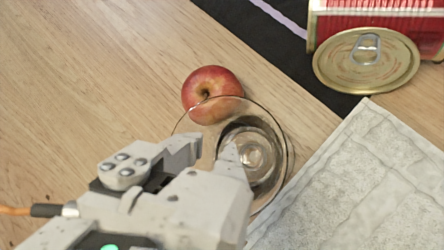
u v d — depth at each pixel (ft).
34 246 0.313
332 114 1.031
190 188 0.392
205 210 0.351
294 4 1.115
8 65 1.553
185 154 0.587
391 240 0.888
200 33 1.225
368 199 0.920
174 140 0.591
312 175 0.979
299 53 1.088
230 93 0.953
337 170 0.957
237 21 1.178
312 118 1.051
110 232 0.352
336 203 0.947
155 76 1.267
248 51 1.152
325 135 1.031
